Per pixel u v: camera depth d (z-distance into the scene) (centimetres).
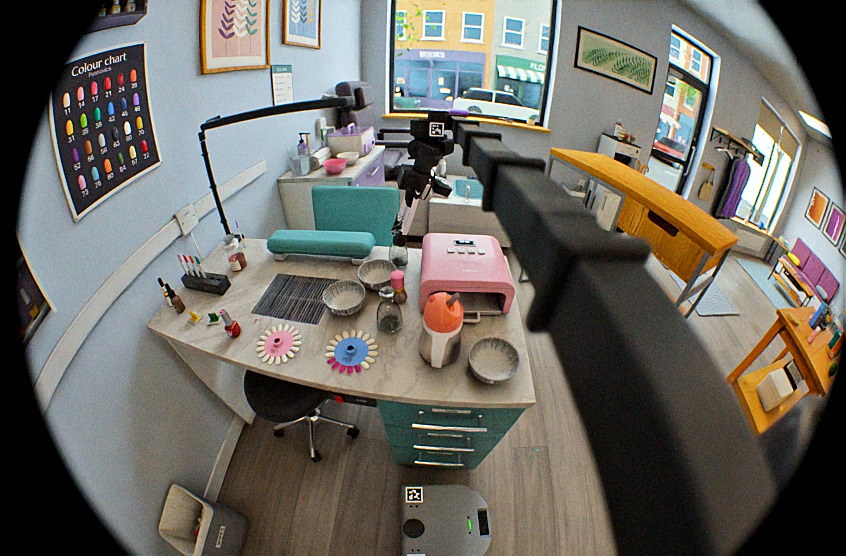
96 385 28.2
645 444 5.1
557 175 268.4
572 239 10.3
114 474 22.4
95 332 31.6
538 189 17.2
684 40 147.6
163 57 38.3
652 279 9.4
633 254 10.5
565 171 264.5
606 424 7.1
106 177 32.7
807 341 39.1
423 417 54.8
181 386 64.5
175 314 56.2
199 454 64.6
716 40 118.8
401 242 72.5
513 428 109.6
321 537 64.6
